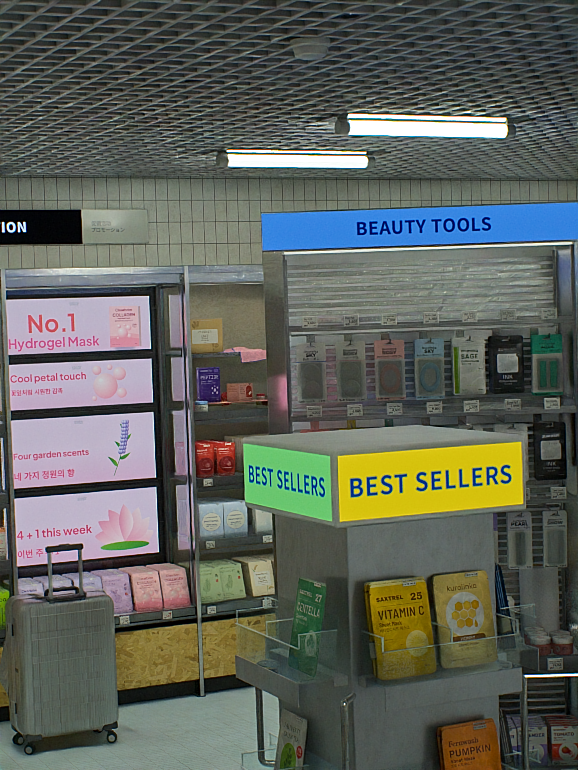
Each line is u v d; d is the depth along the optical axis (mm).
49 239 7236
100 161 6785
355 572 2801
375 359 4788
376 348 4784
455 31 3945
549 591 4970
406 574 2846
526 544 4786
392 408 4699
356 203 7926
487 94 5058
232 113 5326
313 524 2913
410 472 2792
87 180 7323
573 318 4676
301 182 7793
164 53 4158
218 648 7660
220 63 4266
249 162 6538
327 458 2743
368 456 2756
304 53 3926
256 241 7696
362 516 2753
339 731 2856
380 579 2823
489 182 8259
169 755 6621
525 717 2916
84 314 7727
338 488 2732
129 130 5692
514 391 4770
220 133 5860
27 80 4476
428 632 2816
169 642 7551
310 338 5041
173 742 6823
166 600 7604
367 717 2818
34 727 6677
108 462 7799
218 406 8032
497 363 4765
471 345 4758
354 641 2803
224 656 7675
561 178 8428
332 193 7867
